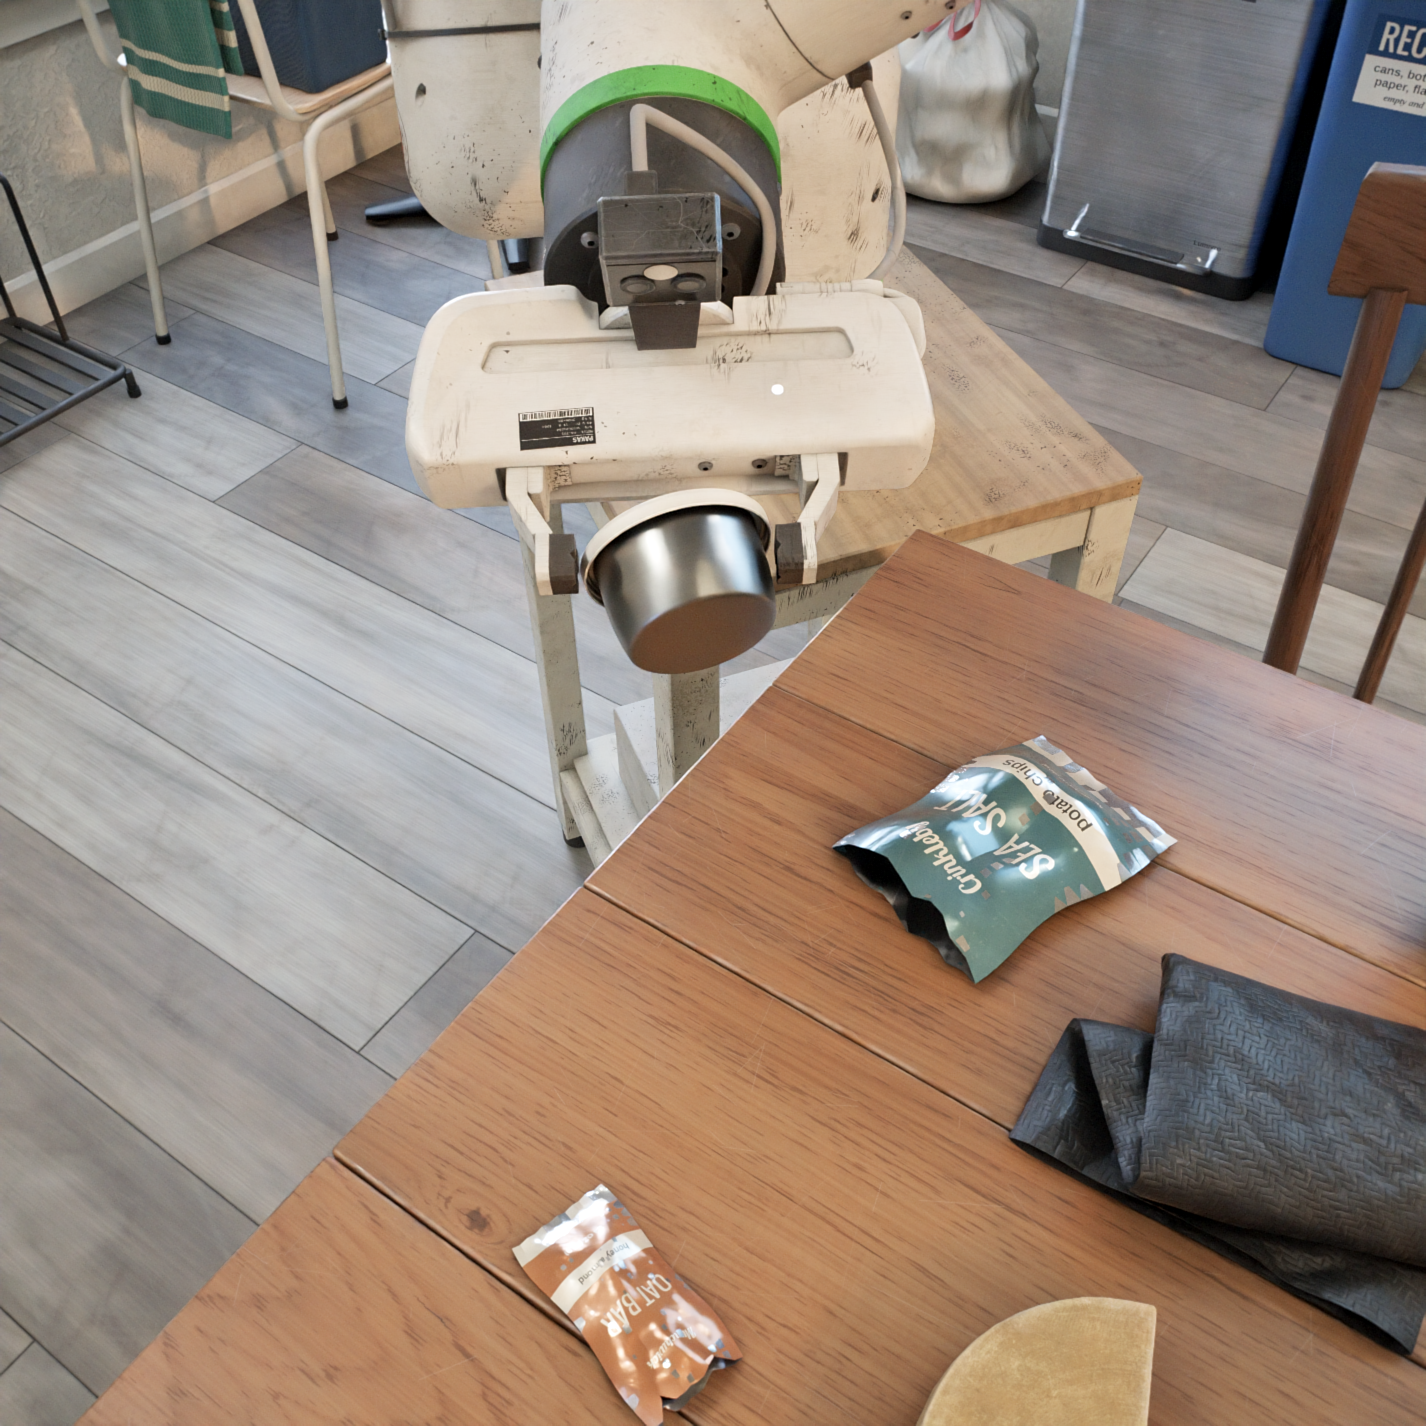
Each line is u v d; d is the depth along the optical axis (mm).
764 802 659
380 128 2870
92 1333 1216
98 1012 1445
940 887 591
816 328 545
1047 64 2750
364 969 1478
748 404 529
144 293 2495
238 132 2604
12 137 2255
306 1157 1329
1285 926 606
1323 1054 526
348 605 1891
